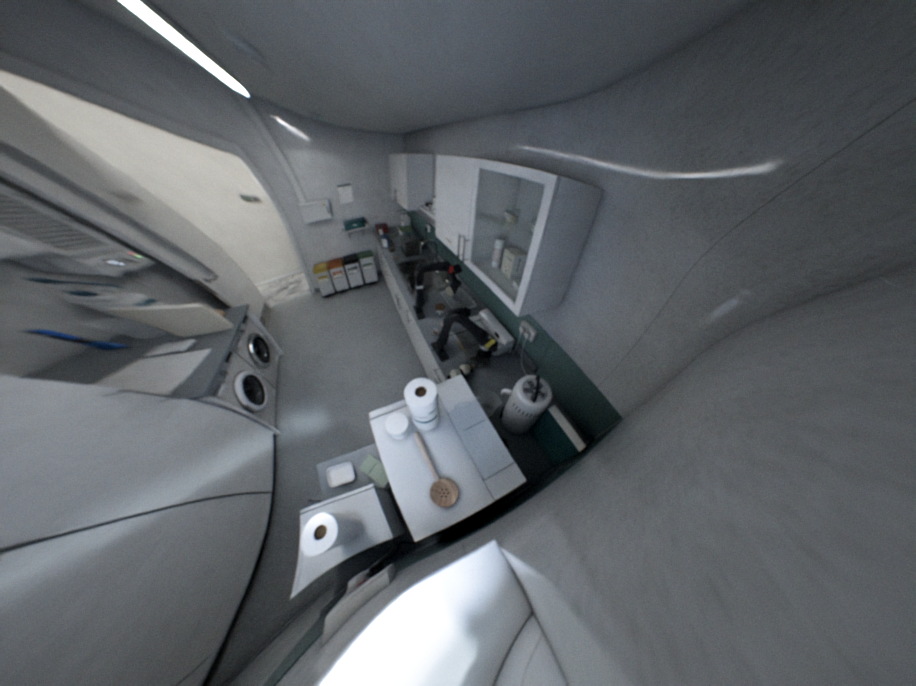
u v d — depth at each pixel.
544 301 1.083
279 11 0.627
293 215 2.356
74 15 1.494
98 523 0.832
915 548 0.086
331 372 2.402
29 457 0.789
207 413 1.150
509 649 0.253
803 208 0.389
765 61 0.399
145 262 1.544
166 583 0.910
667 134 0.485
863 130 0.359
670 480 0.167
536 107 0.756
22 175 1.347
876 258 0.369
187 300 1.785
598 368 1.077
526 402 1.015
